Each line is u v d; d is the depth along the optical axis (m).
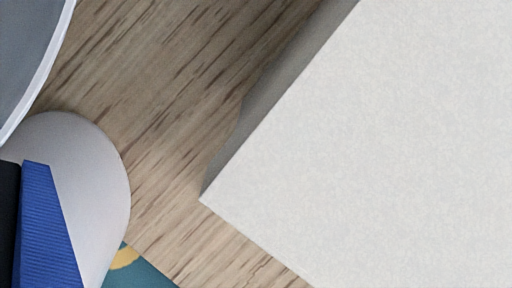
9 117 0.220
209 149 0.350
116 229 0.322
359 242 0.265
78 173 0.307
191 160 0.351
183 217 0.355
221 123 0.348
